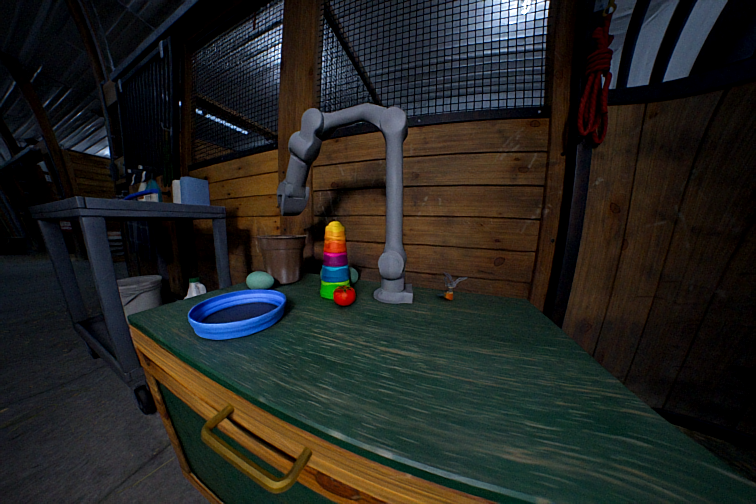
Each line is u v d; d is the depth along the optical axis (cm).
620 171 52.4
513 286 76.7
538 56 248.9
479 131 71.6
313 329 34.7
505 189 72.1
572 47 54.7
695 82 43.5
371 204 91.4
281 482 14.8
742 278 46.6
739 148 43.4
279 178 104.6
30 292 159.7
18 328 104.2
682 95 44.6
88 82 287.6
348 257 100.0
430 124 76.8
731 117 43.1
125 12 194.2
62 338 95.1
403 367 25.7
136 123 150.6
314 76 89.8
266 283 52.0
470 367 25.6
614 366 60.8
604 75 46.2
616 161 52.4
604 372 22.8
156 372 31.9
